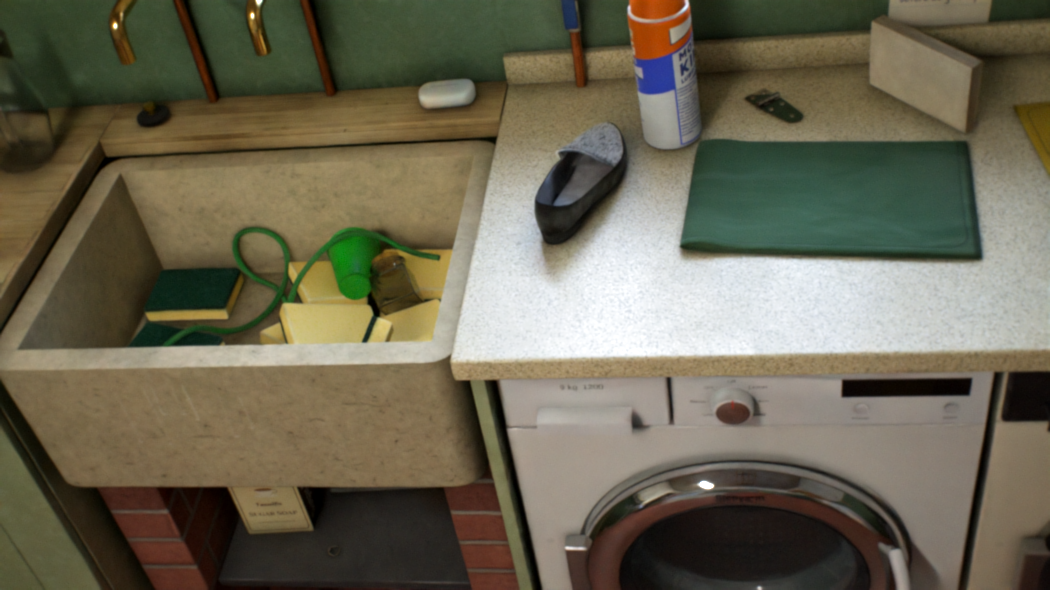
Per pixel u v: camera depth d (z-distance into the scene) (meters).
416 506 2.167
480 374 1.466
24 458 1.755
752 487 1.559
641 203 1.633
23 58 1.993
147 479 1.749
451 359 1.460
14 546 1.900
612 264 1.548
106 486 1.775
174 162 1.937
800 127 1.711
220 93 1.995
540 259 1.575
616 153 1.653
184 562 2.030
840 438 1.540
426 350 1.530
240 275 2.008
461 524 1.872
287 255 1.988
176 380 1.591
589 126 1.786
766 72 1.827
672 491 1.589
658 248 1.559
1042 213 1.506
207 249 2.027
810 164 1.635
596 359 1.428
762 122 1.733
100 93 2.023
